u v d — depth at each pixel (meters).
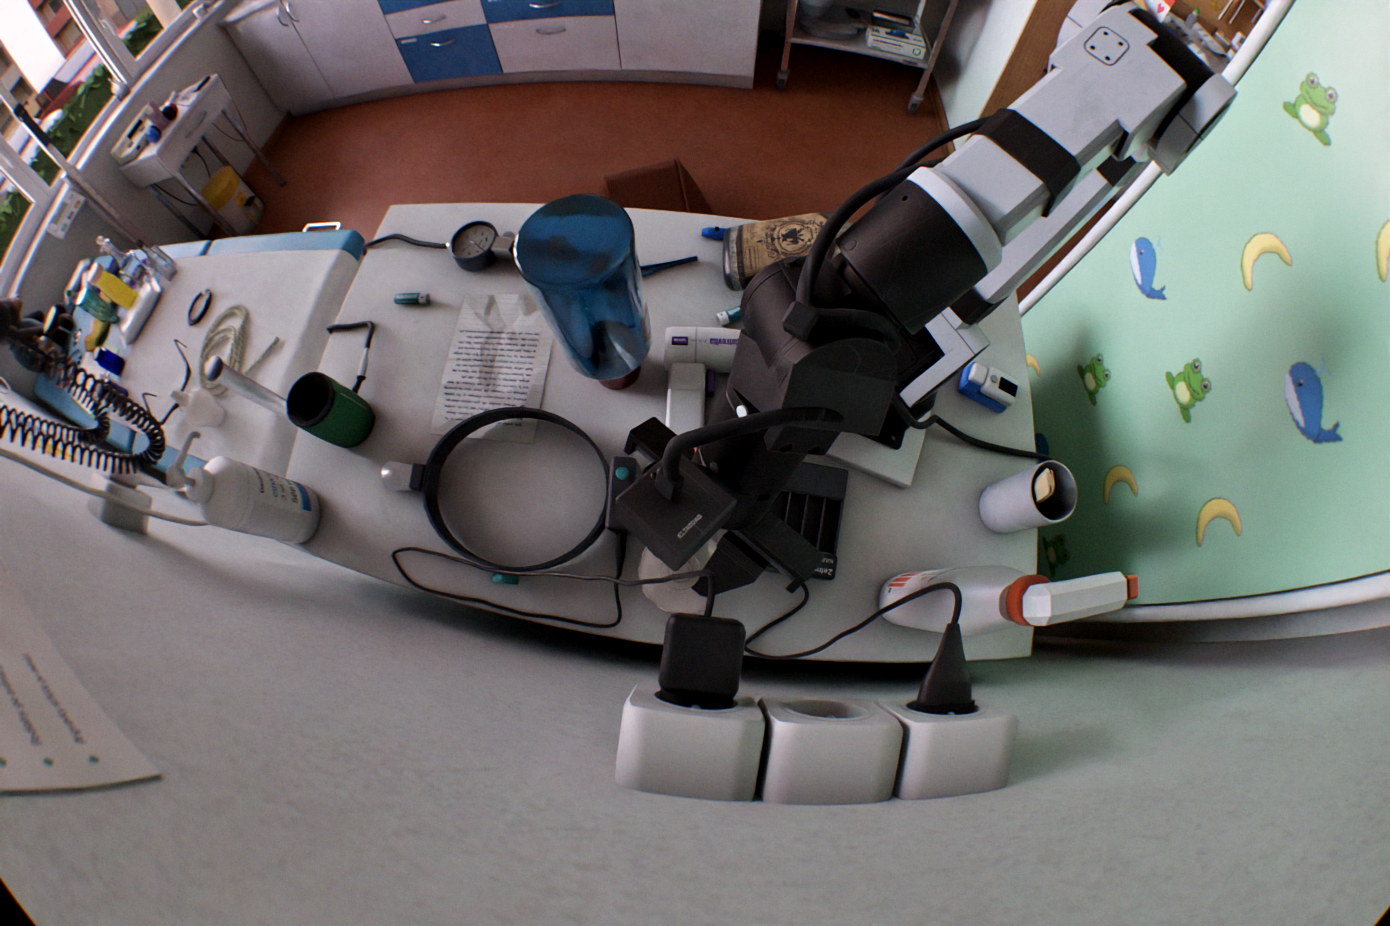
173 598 0.192
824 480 0.480
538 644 0.493
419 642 0.360
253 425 0.709
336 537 0.466
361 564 0.458
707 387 0.505
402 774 0.136
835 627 0.452
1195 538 0.397
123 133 0.956
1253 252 0.304
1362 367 0.174
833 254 0.509
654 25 1.638
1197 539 0.394
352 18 1.466
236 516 0.343
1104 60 0.148
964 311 0.334
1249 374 0.328
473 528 0.478
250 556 0.445
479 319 0.559
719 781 0.180
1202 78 0.127
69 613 0.086
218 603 0.233
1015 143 0.176
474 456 0.504
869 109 1.944
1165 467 0.462
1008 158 0.180
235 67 1.479
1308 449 0.244
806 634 0.449
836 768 0.181
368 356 0.543
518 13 1.575
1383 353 0.147
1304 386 0.251
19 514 0.110
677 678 0.214
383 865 0.078
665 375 0.538
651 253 0.592
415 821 0.108
